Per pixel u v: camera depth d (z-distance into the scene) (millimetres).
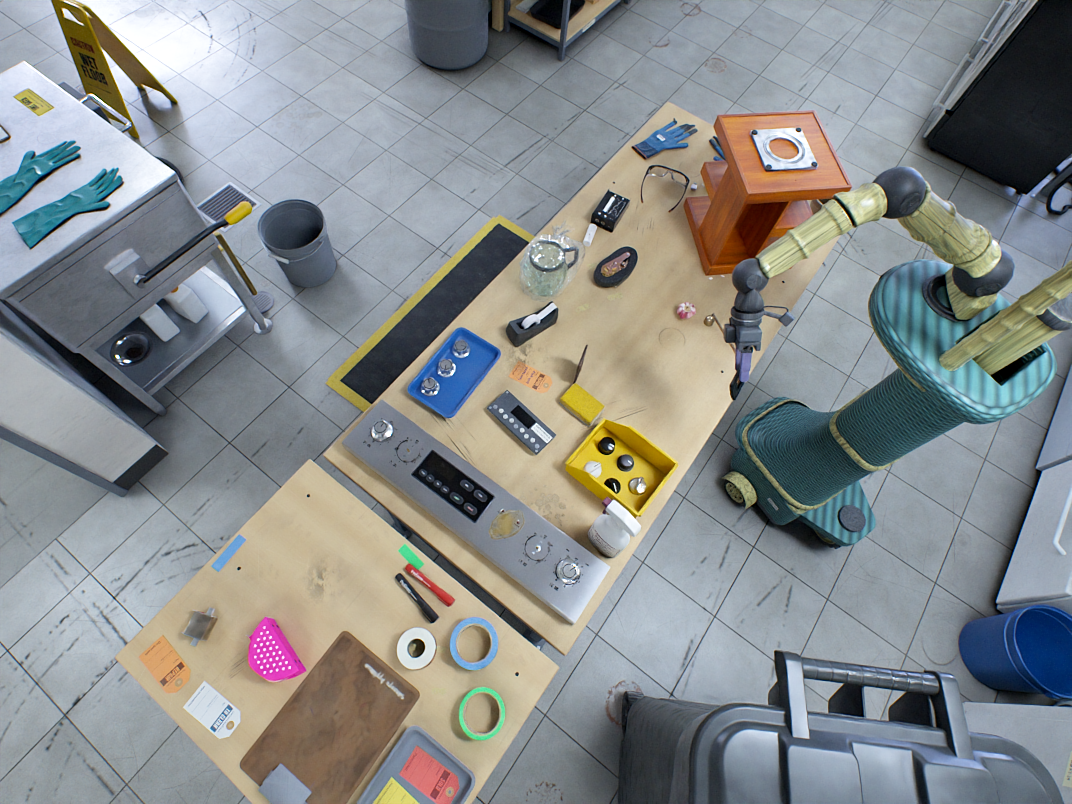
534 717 2061
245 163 3111
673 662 2164
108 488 2222
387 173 3136
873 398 1660
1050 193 3214
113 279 1907
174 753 1956
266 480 2375
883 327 1430
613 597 2253
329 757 1215
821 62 3757
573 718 2067
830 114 3543
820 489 2038
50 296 1769
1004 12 3917
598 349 1731
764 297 1848
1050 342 2894
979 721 1964
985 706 1985
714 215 1783
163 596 2165
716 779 1001
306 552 1395
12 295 1678
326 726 1239
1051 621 2088
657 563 2318
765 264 1218
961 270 1353
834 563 2358
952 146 3348
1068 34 2726
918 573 2359
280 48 3526
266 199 3012
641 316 1791
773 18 3934
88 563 2200
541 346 1725
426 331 2719
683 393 1683
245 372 2580
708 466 2509
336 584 1367
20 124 1924
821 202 1997
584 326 1764
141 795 1901
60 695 2010
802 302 2917
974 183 3352
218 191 3014
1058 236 3209
